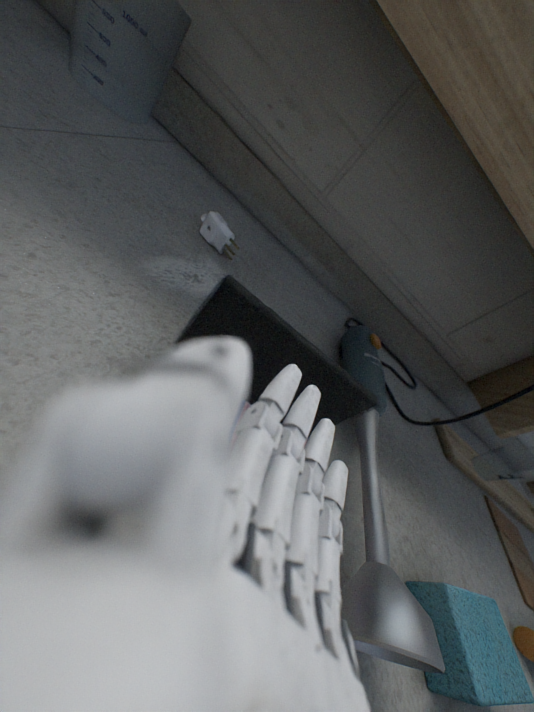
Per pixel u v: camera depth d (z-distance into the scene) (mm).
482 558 382
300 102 421
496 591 357
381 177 459
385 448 367
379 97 398
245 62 407
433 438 520
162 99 442
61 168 245
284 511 85
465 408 722
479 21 225
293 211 505
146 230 278
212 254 341
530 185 283
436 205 467
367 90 396
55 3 397
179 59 421
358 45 370
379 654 180
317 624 69
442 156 424
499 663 216
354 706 62
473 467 572
